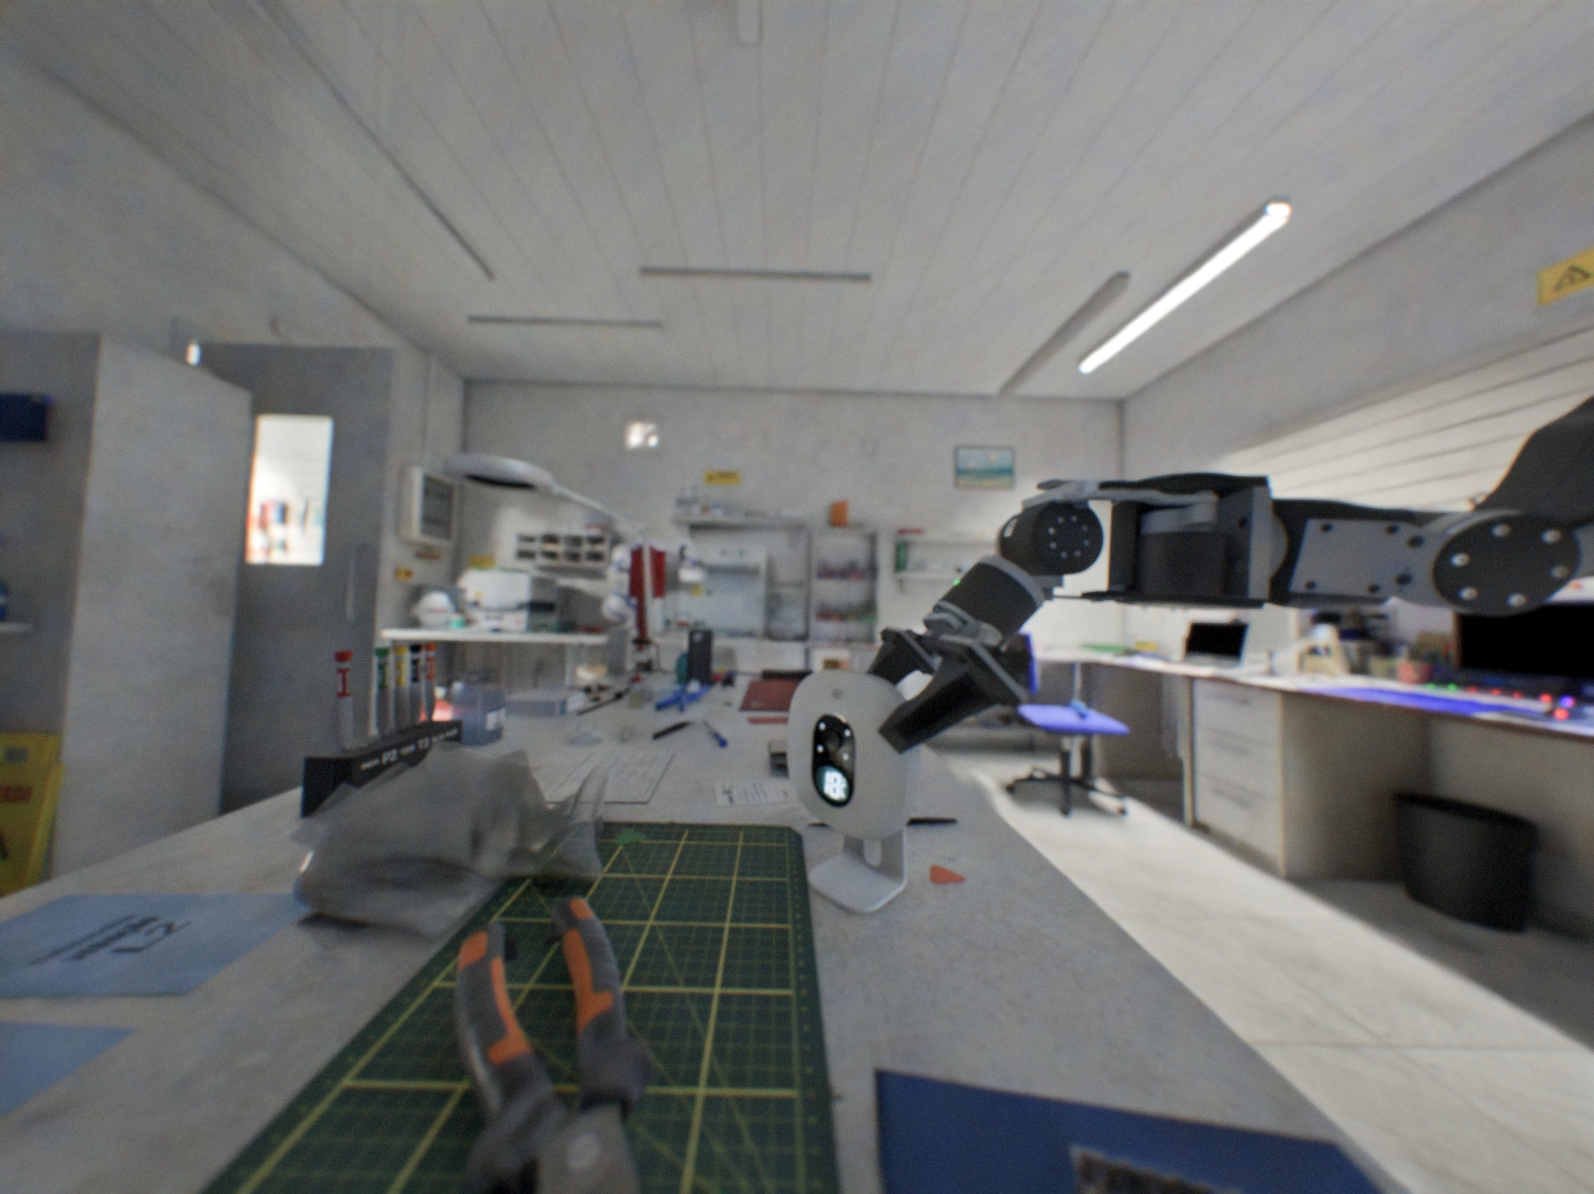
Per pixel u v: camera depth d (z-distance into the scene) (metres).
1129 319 2.597
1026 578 0.312
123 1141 0.168
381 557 1.877
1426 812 1.611
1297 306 2.374
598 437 3.540
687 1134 0.173
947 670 0.273
